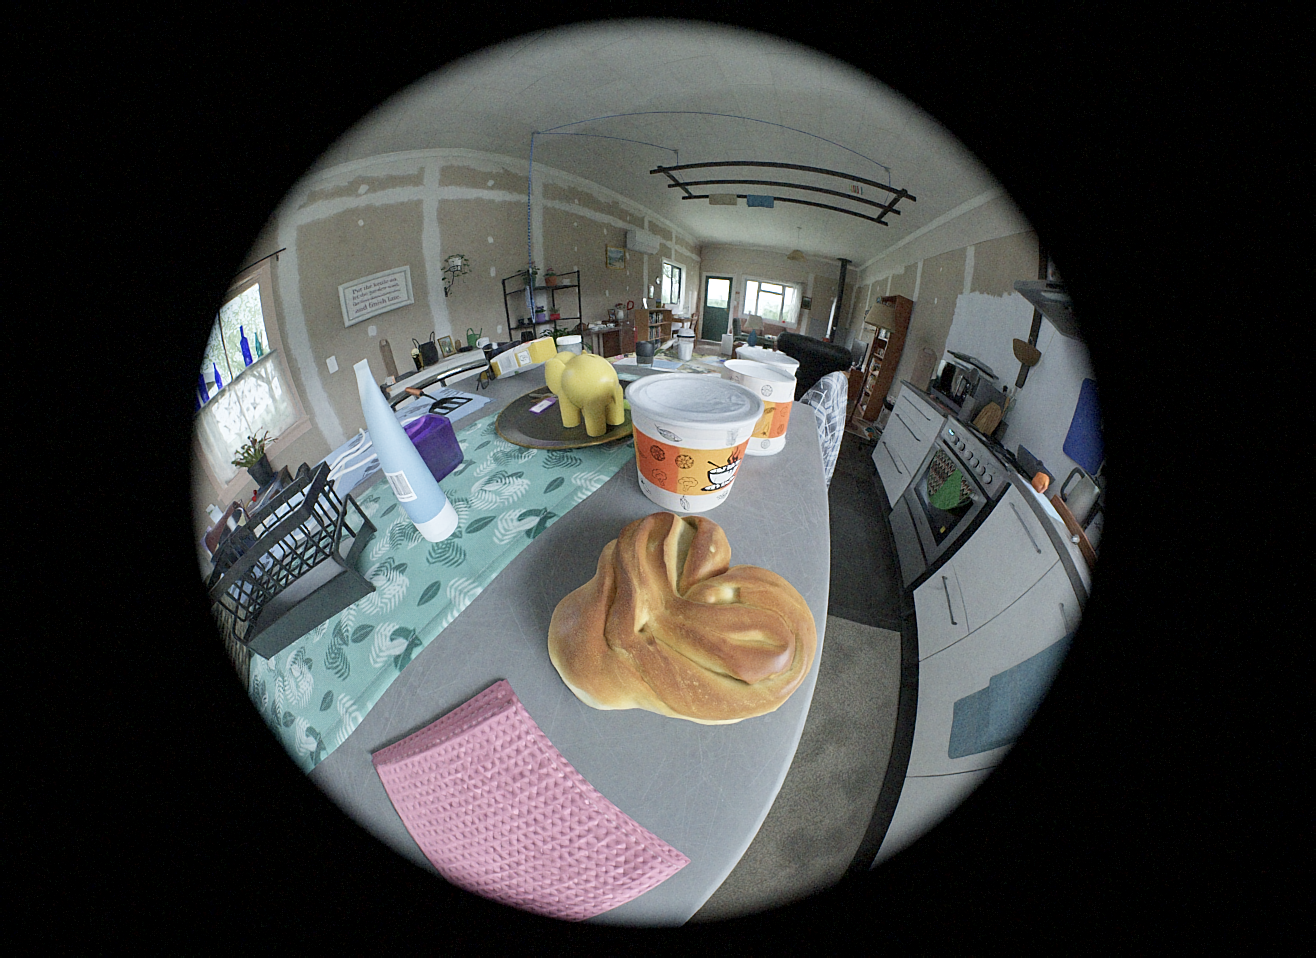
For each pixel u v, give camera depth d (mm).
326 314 561
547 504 226
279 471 491
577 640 101
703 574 128
